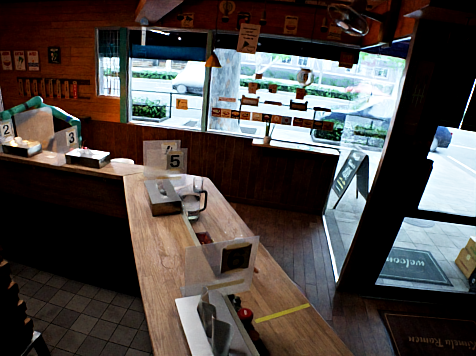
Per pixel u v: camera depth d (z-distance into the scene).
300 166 3.335
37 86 3.403
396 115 1.680
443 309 2.119
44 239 1.966
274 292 1.113
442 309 2.119
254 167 3.428
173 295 0.809
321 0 2.339
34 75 3.369
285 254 2.737
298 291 1.127
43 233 1.941
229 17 2.796
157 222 1.169
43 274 2.090
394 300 2.212
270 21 2.756
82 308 1.853
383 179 1.857
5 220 1.969
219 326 0.599
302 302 1.070
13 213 1.919
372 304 2.164
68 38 3.111
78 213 1.796
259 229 3.120
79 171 1.608
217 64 2.643
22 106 2.136
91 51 3.141
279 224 3.256
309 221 3.377
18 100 3.554
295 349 0.865
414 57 1.527
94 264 1.972
